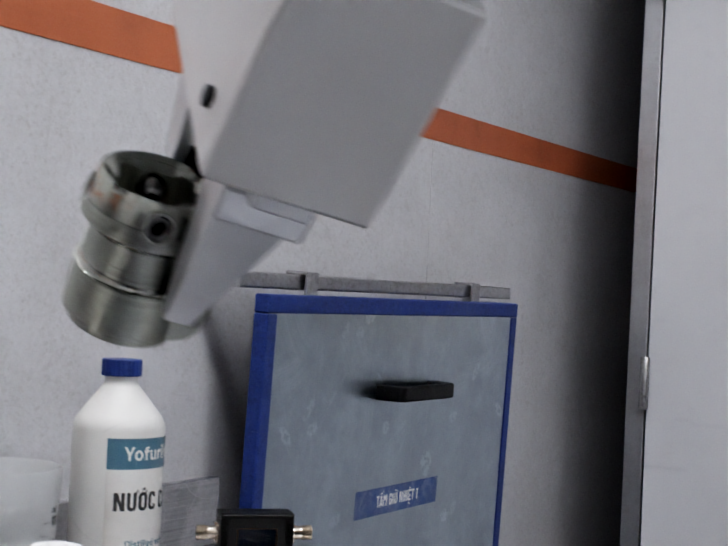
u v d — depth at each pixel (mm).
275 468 1808
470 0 346
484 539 2406
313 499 1897
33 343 1549
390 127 358
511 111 2655
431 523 2220
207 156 355
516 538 2759
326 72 345
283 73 343
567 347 2959
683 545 2714
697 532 2701
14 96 1509
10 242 1512
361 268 2179
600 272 3115
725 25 2698
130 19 1669
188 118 445
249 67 342
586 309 3048
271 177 361
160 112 1727
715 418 2689
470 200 2514
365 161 363
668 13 2752
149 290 430
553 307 2881
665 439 2735
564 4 2864
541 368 2838
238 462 1906
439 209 2407
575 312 2991
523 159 2711
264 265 1941
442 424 2227
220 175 357
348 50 343
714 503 2687
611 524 3244
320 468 1907
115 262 425
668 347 2736
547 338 2859
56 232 1574
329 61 344
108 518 1324
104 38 1630
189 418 1805
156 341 440
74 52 1588
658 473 2740
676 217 2734
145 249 418
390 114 356
